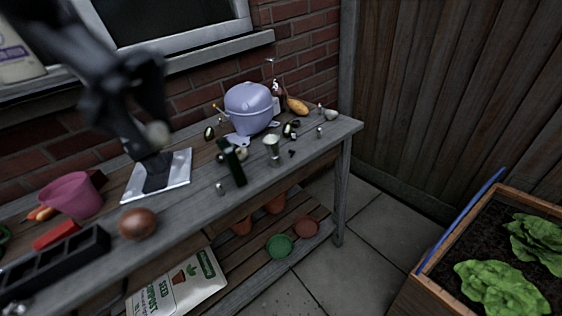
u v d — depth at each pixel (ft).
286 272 3.945
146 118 2.766
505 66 2.513
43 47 0.782
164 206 1.871
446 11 2.683
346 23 3.731
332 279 3.725
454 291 2.227
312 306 3.463
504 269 2.245
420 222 4.267
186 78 2.821
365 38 3.695
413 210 4.498
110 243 1.652
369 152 4.916
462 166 3.411
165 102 1.078
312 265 3.965
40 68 1.776
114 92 0.754
